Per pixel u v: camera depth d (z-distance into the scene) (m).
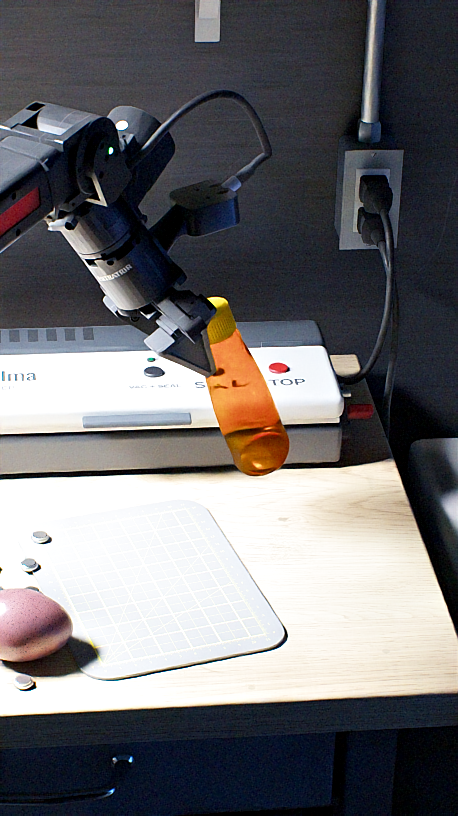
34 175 1.442
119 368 1.872
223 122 1.951
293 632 1.642
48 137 1.468
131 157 1.540
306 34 1.917
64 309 2.032
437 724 1.595
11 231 1.435
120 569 1.711
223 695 1.566
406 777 2.100
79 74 1.910
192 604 1.668
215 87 1.933
